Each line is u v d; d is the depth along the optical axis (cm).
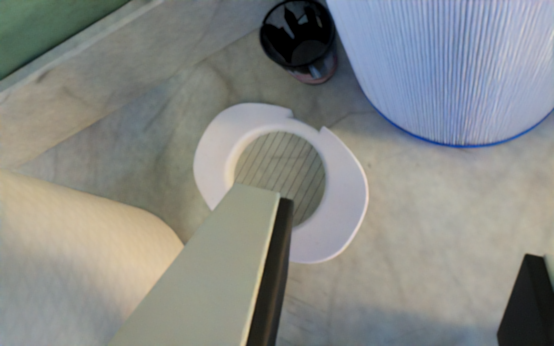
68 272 23.9
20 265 21.2
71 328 23.2
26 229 22.7
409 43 21.1
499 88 23.5
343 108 37.1
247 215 7.0
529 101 26.0
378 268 32.3
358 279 32.5
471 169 32.6
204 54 42.3
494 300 29.5
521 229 30.3
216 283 6.1
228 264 6.3
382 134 35.4
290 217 7.1
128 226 31.8
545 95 26.4
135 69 40.4
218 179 37.3
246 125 38.1
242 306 5.9
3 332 19.7
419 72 23.9
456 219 31.8
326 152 35.2
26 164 45.7
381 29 21.5
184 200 38.9
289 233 7.1
